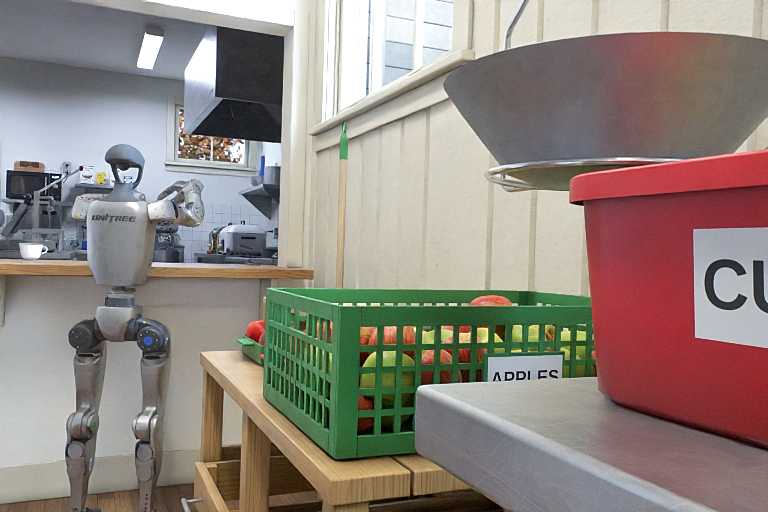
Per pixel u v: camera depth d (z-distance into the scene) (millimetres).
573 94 581
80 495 2380
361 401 881
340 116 2571
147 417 2355
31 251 2855
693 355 309
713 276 298
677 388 318
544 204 1473
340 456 834
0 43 6810
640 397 338
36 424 2647
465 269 1774
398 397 864
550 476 280
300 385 978
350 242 2564
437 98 1911
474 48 1765
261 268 2755
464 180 1791
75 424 2347
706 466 257
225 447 1691
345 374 835
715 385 300
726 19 1069
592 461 260
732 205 289
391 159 2234
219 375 1436
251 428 1218
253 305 2961
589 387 406
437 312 882
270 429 1030
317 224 2945
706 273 301
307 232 3050
